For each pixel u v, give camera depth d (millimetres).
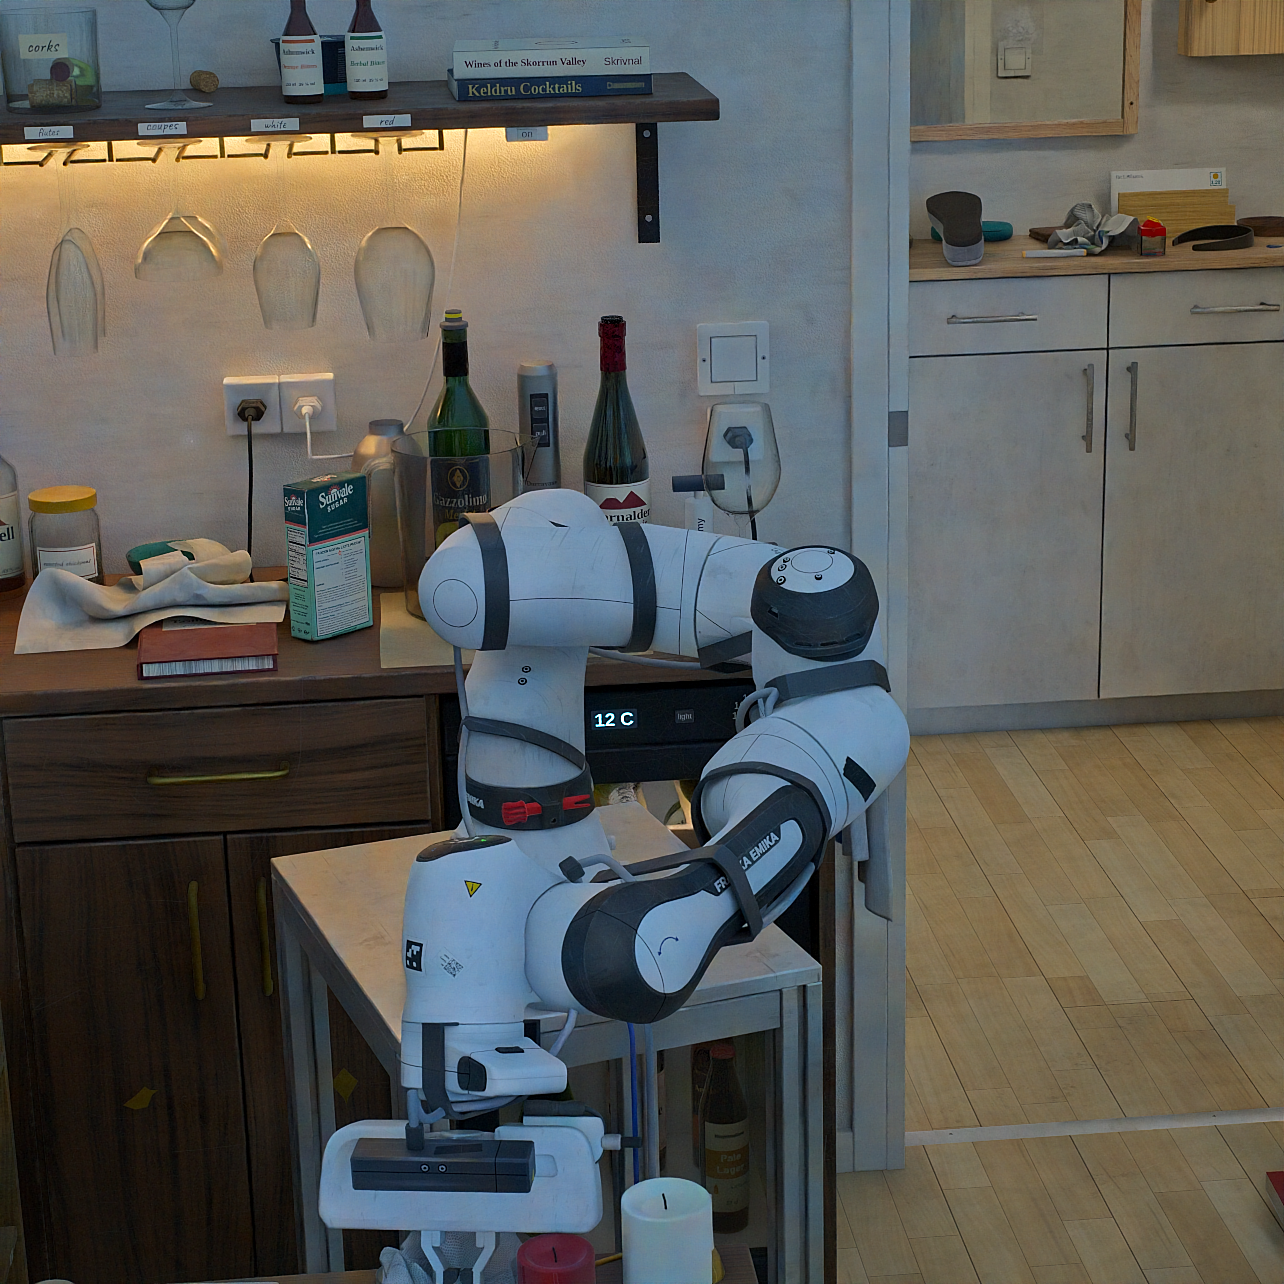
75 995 2977
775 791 2048
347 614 3033
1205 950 4324
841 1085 3627
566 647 2473
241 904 2965
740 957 2436
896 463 3371
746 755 2102
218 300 3245
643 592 2344
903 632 3436
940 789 5055
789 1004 2413
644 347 3312
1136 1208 3540
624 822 2766
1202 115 5361
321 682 2899
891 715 2169
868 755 2140
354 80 2973
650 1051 2334
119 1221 3060
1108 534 5213
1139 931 4402
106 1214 3056
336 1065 3031
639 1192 1890
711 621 2336
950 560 5198
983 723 5354
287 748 2918
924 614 5224
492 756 2460
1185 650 5298
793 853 2034
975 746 5280
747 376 3326
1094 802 4971
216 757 2914
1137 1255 3426
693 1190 1889
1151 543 5227
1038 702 5353
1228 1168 3637
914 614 5222
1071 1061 3956
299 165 3209
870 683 2180
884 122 3247
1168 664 5303
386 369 3289
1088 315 5085
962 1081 3902
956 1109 3819
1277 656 5320
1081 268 5045
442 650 2973
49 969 2965
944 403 5107
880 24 3213
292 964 2691
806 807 2052
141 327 3246
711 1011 2388
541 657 2473
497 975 1929
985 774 5127
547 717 2448
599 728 2975
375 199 3229
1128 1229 3489
